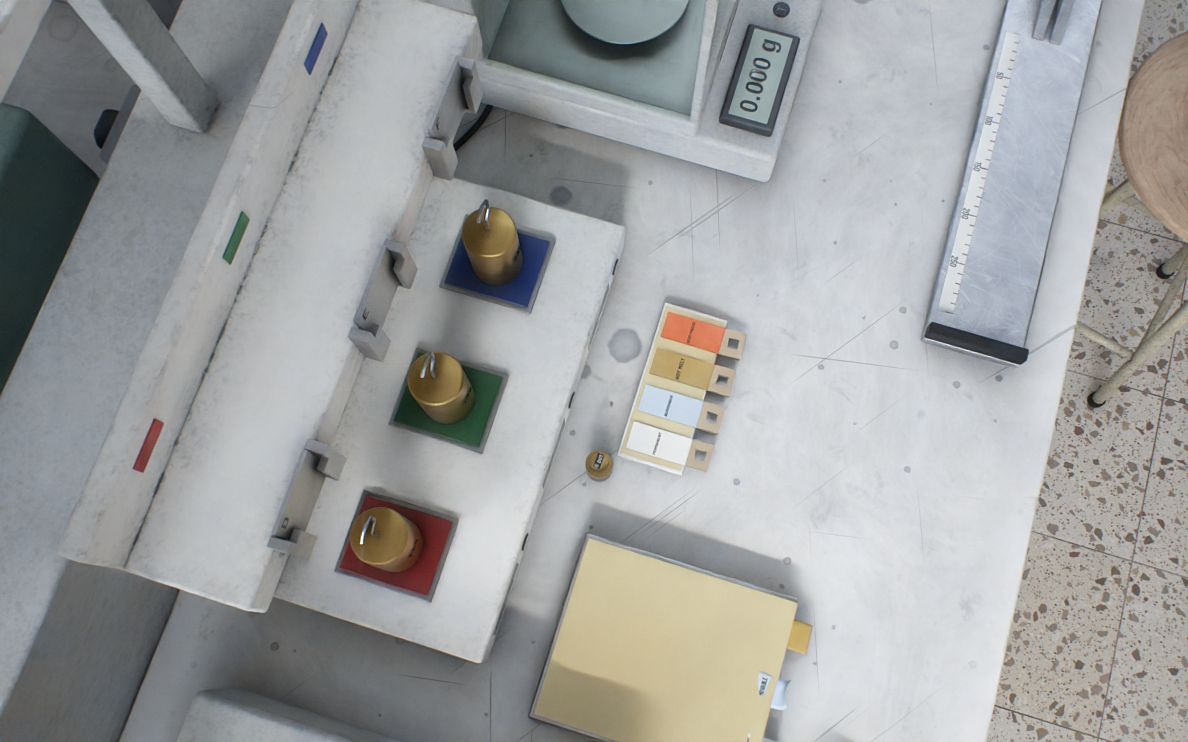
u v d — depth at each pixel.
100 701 0.859
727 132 0.979
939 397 0.978
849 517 0.952
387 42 0.700
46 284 0.929
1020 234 1.005
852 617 0.930
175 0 1.000
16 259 0.881
